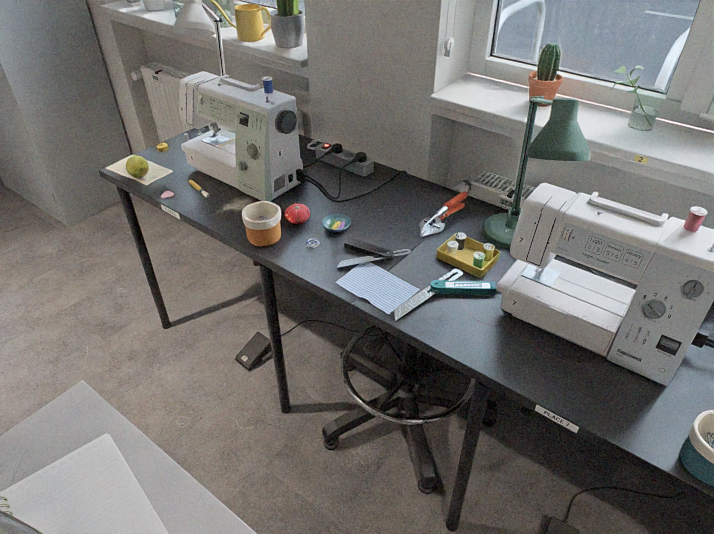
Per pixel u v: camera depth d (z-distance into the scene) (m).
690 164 1.259
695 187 1.293
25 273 2.553
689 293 0.975
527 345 1.189
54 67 2.484
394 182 1.729
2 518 0.292
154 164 1.825
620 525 1.623
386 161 1.859
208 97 1.602
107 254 2.662
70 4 2.435
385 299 1.305
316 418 1.922
